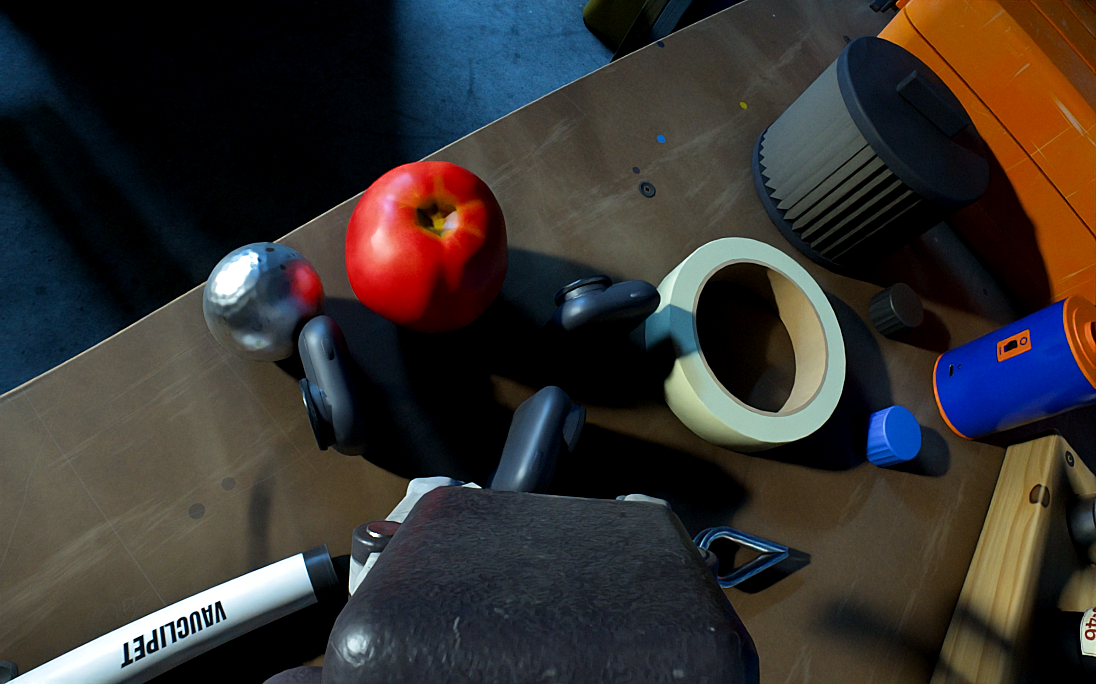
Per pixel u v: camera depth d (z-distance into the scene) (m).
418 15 1.470
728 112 0.388
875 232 0.329
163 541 0.164
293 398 0.203
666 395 0.266
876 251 0.338
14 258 0.839
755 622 0.233
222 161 1.077
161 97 1.075
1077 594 0.270
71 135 0.963
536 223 0.286
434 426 0.221
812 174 0.333
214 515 0.174
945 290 0.402
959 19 0.359
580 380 0.257
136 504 0.165
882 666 0.245
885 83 0.312
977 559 0.292
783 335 0.317
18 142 0.918
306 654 0.166
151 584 0.157
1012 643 0.237
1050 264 0.399
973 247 0.437
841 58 0.312
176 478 0.173
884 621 0.258
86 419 0.169
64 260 0.870
